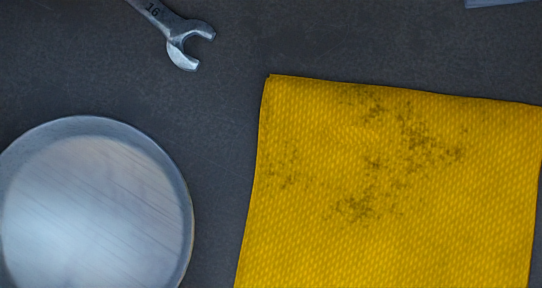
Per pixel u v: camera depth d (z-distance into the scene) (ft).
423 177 2.550
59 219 2.592
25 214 2.600
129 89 2.651
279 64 2.633
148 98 2.644
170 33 2.637
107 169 2.600
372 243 2.540
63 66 2.671
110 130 2.574
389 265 2.531
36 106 2.662
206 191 2.604
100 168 2.602
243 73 2.636
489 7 2.615
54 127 2.553
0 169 2.553
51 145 2.612
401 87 2.604
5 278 2.566
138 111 2.642
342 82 2.598
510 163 2.519
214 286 2.572
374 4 2.636
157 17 2.648
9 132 2.658
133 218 2.580
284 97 2.552
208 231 2.590
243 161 2.607
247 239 2.556
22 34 2.690
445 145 2.534
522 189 2.521
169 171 2.554
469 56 2.603
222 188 2.602
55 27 2.686
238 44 2.647
